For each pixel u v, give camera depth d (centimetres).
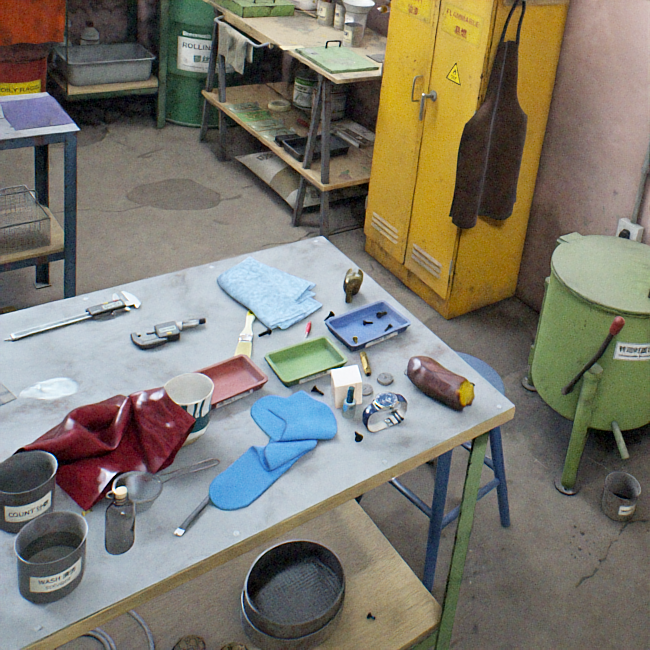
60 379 152.1
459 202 295.7
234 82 454.4
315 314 182.5
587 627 208.3
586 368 236.4
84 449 132.0
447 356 175.9
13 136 249.0
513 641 201.6
